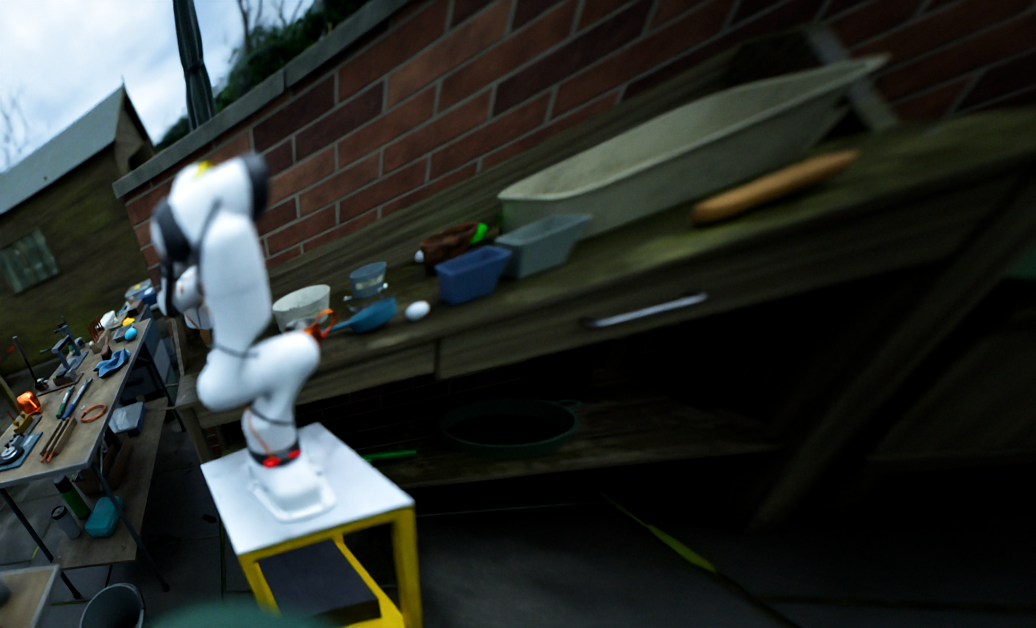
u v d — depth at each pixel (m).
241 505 0.960
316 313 1.210
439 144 1.196
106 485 1.367
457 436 1.357
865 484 1.108
